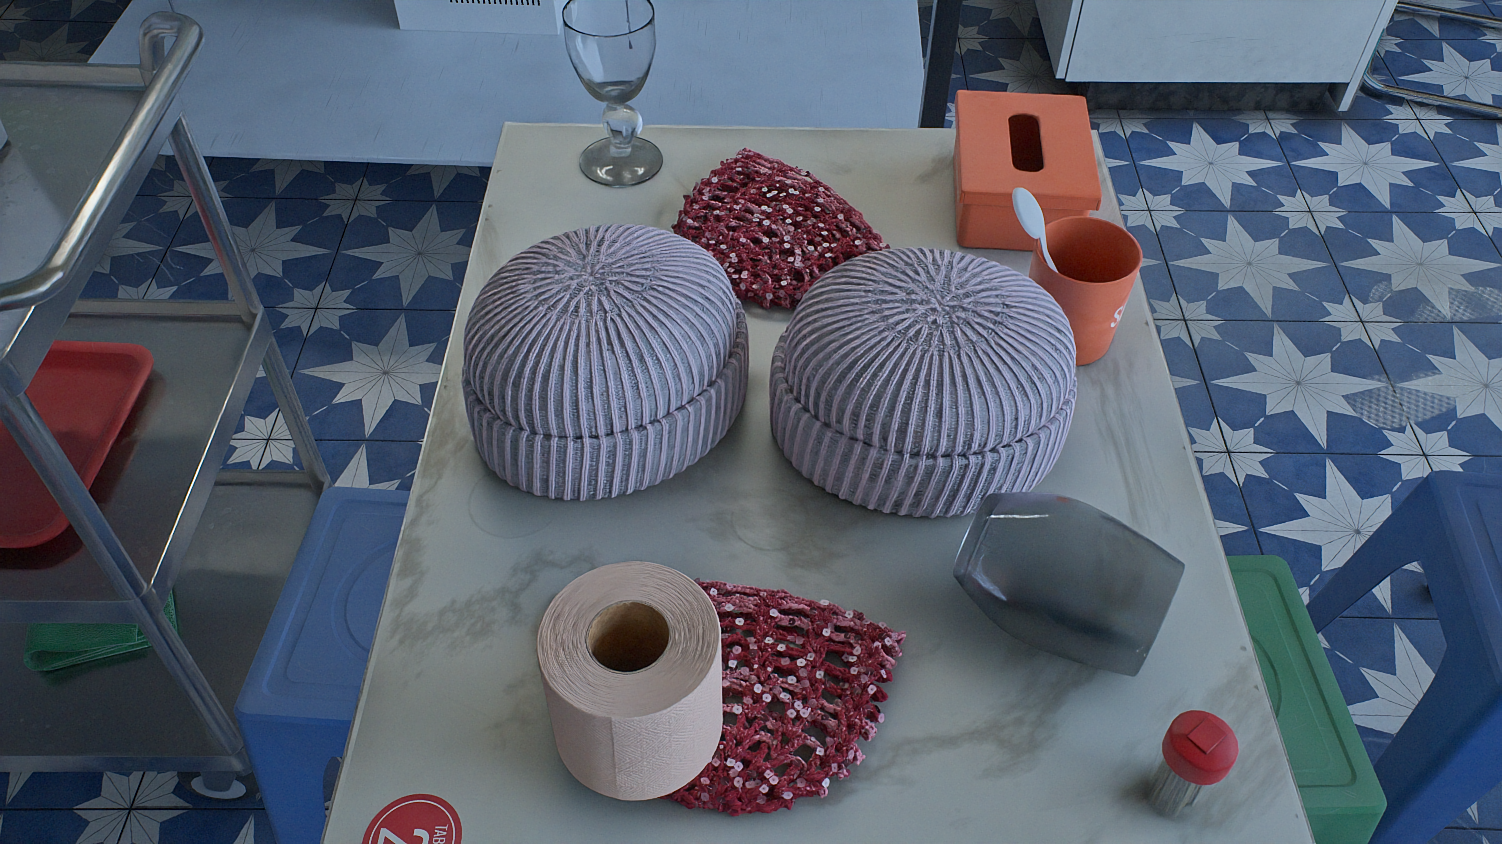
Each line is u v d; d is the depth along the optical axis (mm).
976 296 878
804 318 896
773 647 822
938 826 758
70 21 2748
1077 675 829
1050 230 1004
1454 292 2193
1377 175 2418
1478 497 1309
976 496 899
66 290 1030
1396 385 2039
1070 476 945
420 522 910
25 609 1177
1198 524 915
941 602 867
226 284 2179
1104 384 1011
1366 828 1099
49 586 1204
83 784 1557
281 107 2143
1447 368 2067
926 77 1861
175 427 1342
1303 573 1786
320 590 1216
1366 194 2378
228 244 1356
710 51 2279
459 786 773
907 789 774
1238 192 2381
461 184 2378
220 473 1674
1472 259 2252
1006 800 770
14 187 1121
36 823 1524
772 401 942
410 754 787
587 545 897
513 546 896
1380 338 2114
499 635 846
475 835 752
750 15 2364
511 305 880
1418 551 1331
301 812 1239
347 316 2128
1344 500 1877
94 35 2710
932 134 1243
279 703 1133
